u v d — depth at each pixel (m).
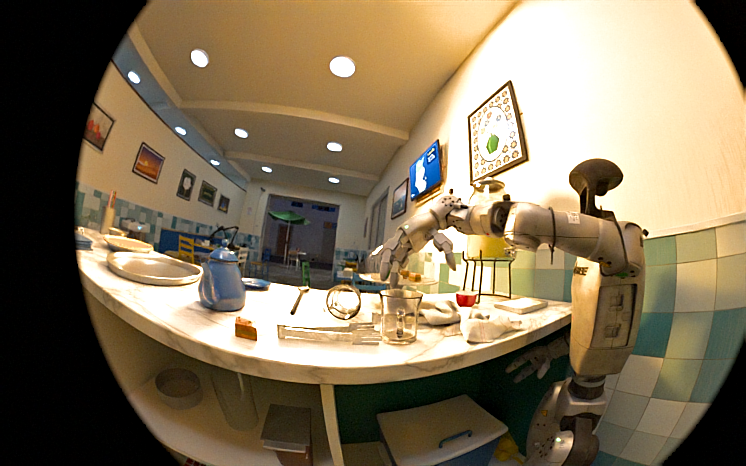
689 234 0.222
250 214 5.046
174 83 1.015
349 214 6.509
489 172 1.160
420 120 2.649
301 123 2.540
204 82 1.328
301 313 0.383
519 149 0.957
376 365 0.232
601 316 0.231
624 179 0.458
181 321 0.135
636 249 0.176
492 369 0.776
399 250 0.364
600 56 0.468
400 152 3.397
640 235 0.182
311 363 0.198
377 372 0.228
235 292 0.276
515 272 0.895
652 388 0.170
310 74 1.802
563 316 0.435
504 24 1.071
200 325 0.159
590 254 0.219
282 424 0.207
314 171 4.406
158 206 1.400
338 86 2.063
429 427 0.465
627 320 0.198
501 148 1.091
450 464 0.312
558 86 0.717
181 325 0.127
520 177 0.953
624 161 0.455
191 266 0.371
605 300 0.234
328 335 0.273
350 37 1.389
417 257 2.038
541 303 0.551
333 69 1.746
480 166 1.267
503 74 1.110
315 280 5.548
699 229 0.188
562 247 0.245
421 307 0.609
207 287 0.207
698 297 0.152
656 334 0.249
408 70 1.857
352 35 1.368
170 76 0.862
